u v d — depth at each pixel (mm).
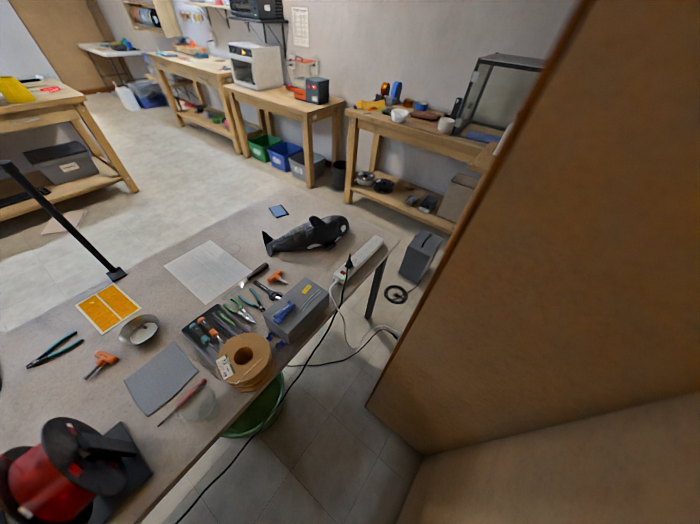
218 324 800
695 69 189
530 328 412
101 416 625
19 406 630
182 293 889
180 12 3232
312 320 824
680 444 302
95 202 2453
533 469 499
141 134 3627
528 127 267
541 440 524
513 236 343
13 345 734
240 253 1040
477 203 347
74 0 4147
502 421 618
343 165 2809
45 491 401
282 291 917
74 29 4287
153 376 694
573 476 409
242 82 2637
